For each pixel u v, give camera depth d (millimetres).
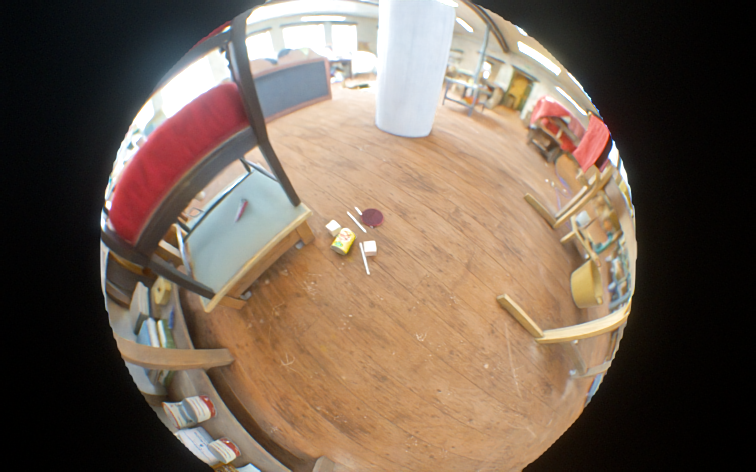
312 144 1258
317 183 1005
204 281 464
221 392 423
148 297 346
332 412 463
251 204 634
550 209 1025
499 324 616
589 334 204
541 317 602
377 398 499
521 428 285
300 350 582
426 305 676
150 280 540
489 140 1533
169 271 263
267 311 648
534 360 494
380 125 1361
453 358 565
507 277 726
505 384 469
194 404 185
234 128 279
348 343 605
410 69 746
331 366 559
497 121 2200
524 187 1122
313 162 1119
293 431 395
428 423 429
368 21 2348
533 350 523
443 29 369
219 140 261
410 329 632
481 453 271
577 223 681
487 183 1075
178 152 178
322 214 888
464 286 712
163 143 125
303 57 1188
